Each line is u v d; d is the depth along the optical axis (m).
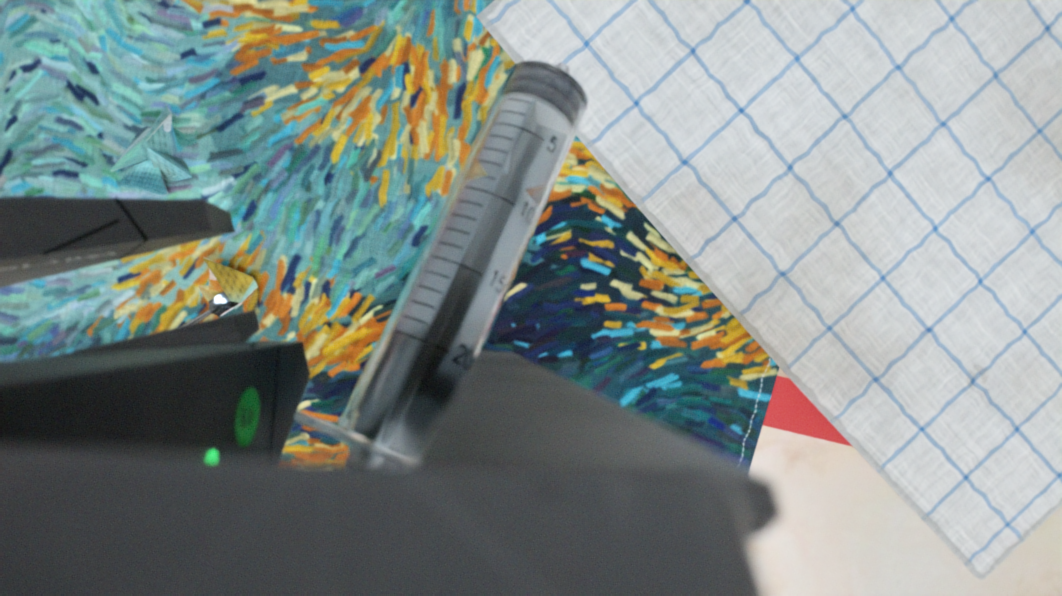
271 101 0.302
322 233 0.308
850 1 0.306
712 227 0.312
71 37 0.297
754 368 0.320
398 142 0.306
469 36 0.303
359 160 0.306
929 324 0.321
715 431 0.322
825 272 0.316
